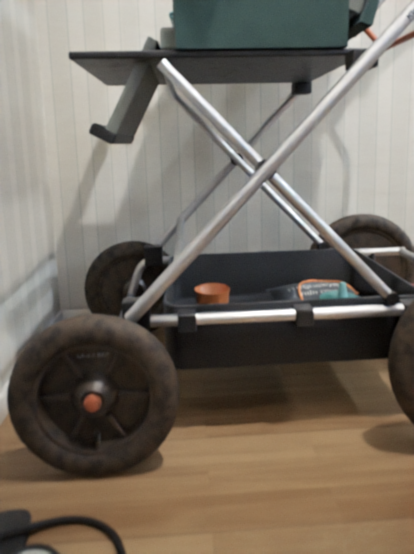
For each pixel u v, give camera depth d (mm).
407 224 1322
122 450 705
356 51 701
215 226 707
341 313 770
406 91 1261
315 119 690
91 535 608
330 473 710
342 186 1292
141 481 703
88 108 1215
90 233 1268
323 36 725
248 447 775
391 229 1225
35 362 669
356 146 1276
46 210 1199
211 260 1139
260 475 709
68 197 1249
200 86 1225
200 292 1085
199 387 968
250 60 765
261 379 995
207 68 837
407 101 1266
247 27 714
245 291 1157
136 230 1275
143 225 1274
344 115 1261
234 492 676
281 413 869
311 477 702
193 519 629
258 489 681
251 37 718
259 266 1149
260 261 1147
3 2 957
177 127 1238
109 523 626
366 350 813
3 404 870
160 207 1269
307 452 759
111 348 679
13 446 792
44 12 1171
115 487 692
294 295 1014
